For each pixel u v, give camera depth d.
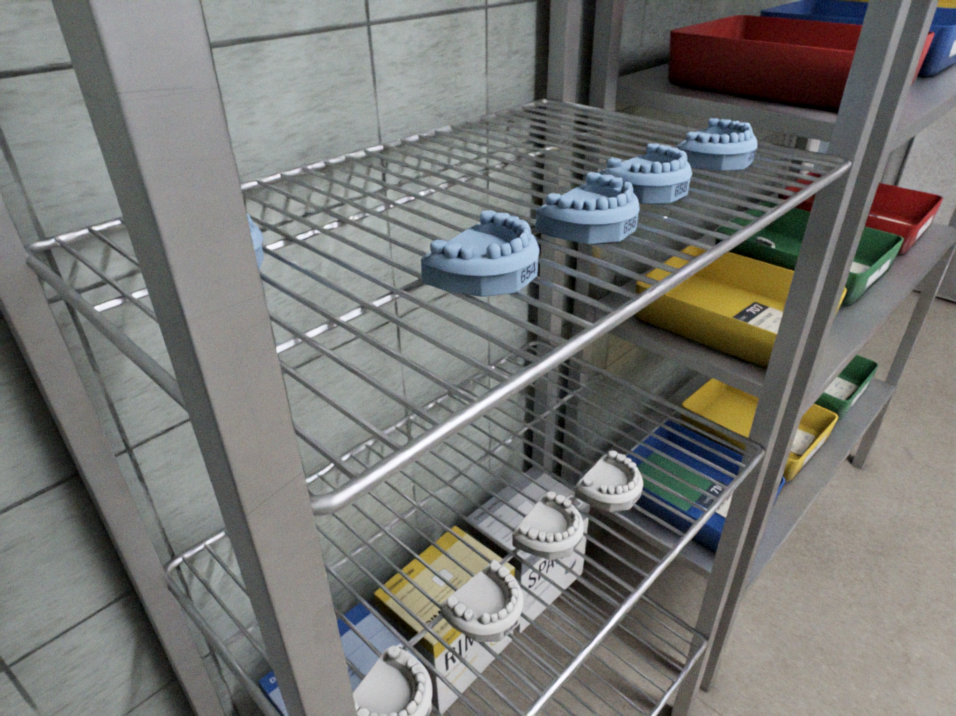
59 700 0.618
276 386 0.209
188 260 0.172
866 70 0.540
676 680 0.914
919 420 1.754
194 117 0.160
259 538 0.229
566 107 0.752
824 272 0.644
